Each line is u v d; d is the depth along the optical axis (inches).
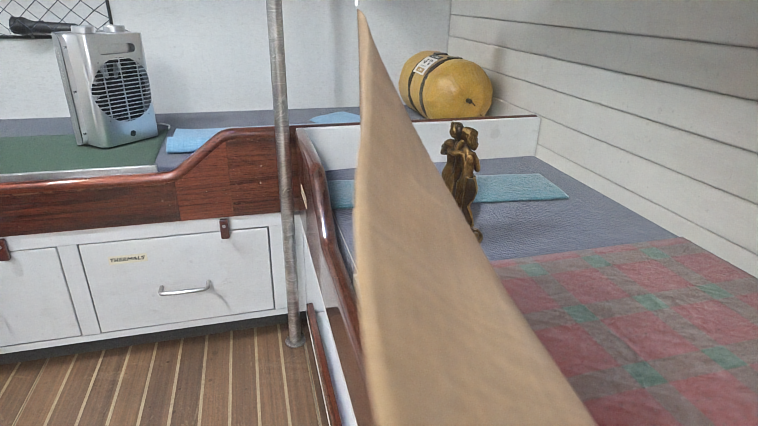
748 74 28.59
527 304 24.69
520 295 25.42
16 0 54.67
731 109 29.78
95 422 41.41
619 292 25.93
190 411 42.72
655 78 35.16
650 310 24.49
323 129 43.67
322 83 67.59
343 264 29.04
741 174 29.53
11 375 46.18
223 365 48.06
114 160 44.95
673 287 26.51
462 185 29.68
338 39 65.77
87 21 57.28
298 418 42.29
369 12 65.42
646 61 35.77
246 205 45.30
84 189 40.87
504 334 10.55
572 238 32.66
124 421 41.57
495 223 34.53
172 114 62.28
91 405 43.08
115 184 41.30
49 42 57.12
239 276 48.30
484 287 11.66
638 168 37.42
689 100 32.56
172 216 43.84
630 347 21.84
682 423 17.96
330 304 29.64
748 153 29.03
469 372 8.46
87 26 45.36
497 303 11.49
